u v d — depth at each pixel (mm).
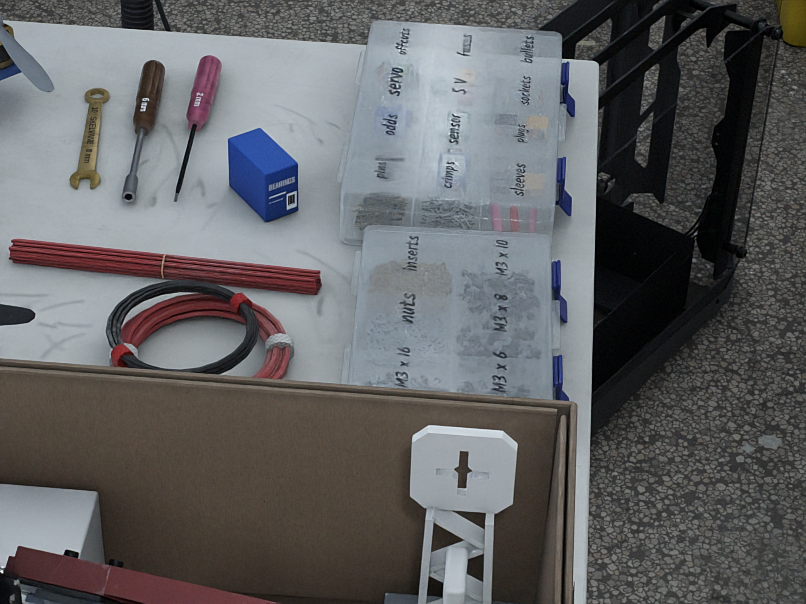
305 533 934
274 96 1485
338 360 1259
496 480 746
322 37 2960
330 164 1420
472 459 740
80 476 923
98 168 1410
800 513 2229
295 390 883
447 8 3032
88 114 1455
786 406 2364
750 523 2215
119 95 1481
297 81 1501
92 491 922
